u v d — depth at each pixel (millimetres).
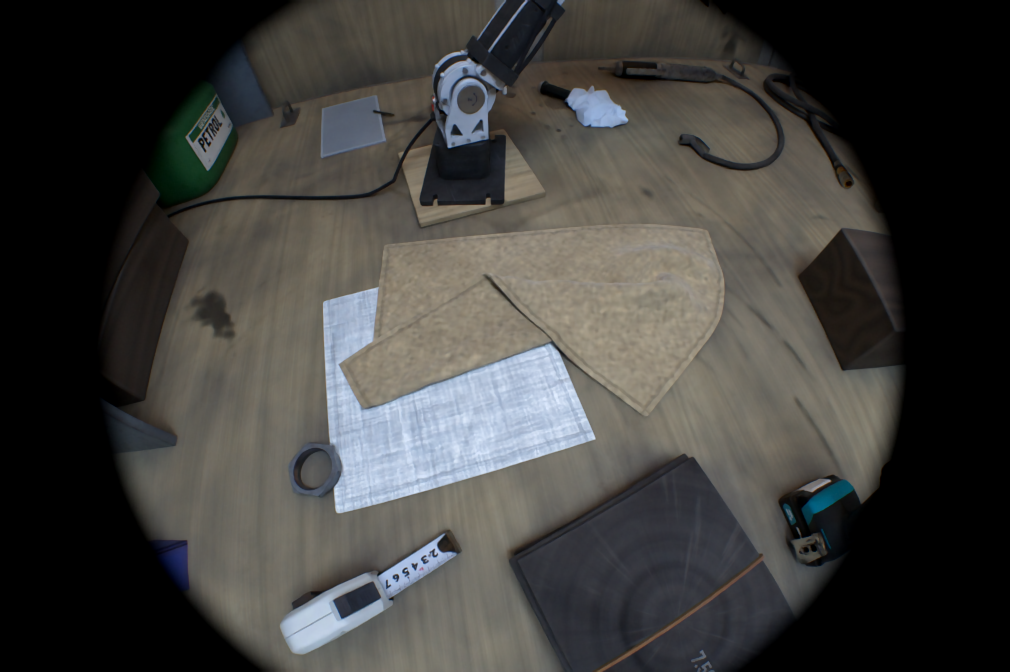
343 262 490
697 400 375
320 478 347
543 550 284
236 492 340
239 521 326
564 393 383
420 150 601
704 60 825
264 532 321
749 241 488
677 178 561
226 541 315
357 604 248
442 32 732
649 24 772
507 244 490
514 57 413
